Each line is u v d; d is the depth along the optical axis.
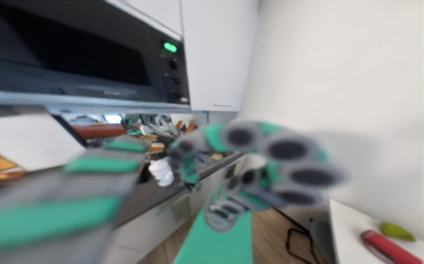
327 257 0.496
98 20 0.261
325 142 0.566
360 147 0.477
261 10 0.585
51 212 0.083
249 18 0.560
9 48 0.210
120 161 0.158
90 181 0.114
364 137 0.458
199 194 0.736
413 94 0.348
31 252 0.069
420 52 0.320
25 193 0.084
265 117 0.787
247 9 0.527
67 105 0.301
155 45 0.356
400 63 0.348
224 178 0.959
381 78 0.382
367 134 0.449
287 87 0.615
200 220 0.389
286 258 0.695
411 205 0.425
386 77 0.374
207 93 0.605
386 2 0.332
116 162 0.153
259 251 0.725
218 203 0.284
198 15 0.399
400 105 0.372
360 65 0.406
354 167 0.514
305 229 0.841
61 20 0.231
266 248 0.742
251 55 0.711
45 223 0.078
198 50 0.459
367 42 0.379
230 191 0.260
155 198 0.452
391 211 0.471
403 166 0.409
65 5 0.226
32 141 0.569
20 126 0.525
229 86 0.704
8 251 0.066
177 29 0.376
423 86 0.333
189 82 0.500
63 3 0.224
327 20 0.429
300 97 0.583
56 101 0.275
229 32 0.519
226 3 0.447
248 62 0.721
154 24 0.333
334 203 0.579
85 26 0.253
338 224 0.469
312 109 0.561
